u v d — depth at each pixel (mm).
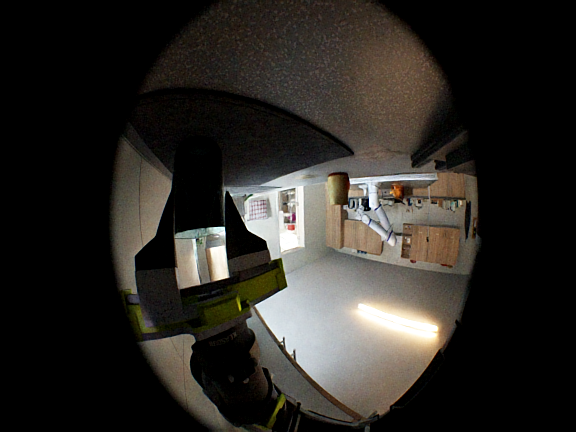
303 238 3508
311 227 3699
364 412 365
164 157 111
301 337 1414
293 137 156
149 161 100
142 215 87
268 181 468
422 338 698
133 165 55
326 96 88
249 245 119
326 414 148
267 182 517
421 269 2083
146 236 96
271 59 53
